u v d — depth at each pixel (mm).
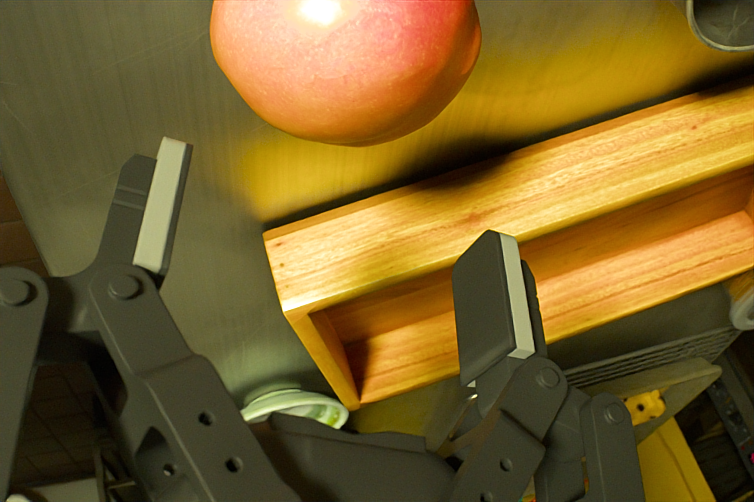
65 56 246
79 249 335
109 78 260
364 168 345
